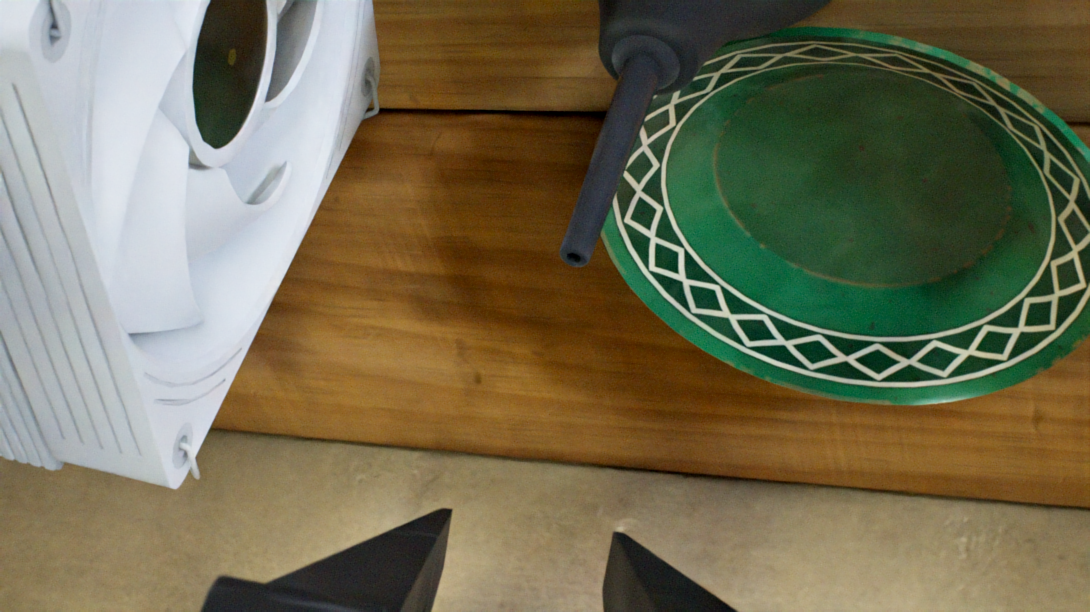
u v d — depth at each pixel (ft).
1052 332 1.464
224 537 1.995
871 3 1.346
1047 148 1.327
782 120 1.440
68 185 0.916
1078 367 1.585
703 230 1.537
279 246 1.259
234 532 1.996
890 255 1.521
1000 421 1.671
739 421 1.785
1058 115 1.376
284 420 2.024
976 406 1.665
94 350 1.028
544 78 1.503
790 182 1.490
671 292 1.565
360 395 1.942
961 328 1.520
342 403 1.964
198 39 1.053
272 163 1.290
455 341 1.818
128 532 2.034
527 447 1.926
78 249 0.956
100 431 1.097
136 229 1.060
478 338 1.804
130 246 1.063
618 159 0.983
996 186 1.427
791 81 1.405
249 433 2.092
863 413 1.720
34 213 0.943
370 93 1.355
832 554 1.789
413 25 1.500
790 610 1.758
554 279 1.699
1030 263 1.448
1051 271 1.433
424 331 1.821
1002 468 1.723
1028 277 1.457
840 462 1.789
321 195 1.294
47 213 0.939
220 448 2.087
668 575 0.831
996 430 1.683
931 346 1.541
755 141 1.466
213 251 1.258
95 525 2.053
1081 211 1.362
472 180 1.626
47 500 2.098
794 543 1.809
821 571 1.779
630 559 0.848
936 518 1.788
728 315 1.577
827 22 1.372
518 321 1.764
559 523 1.897
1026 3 1.305
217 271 1.245
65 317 1.011
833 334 1.572
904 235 1.499
